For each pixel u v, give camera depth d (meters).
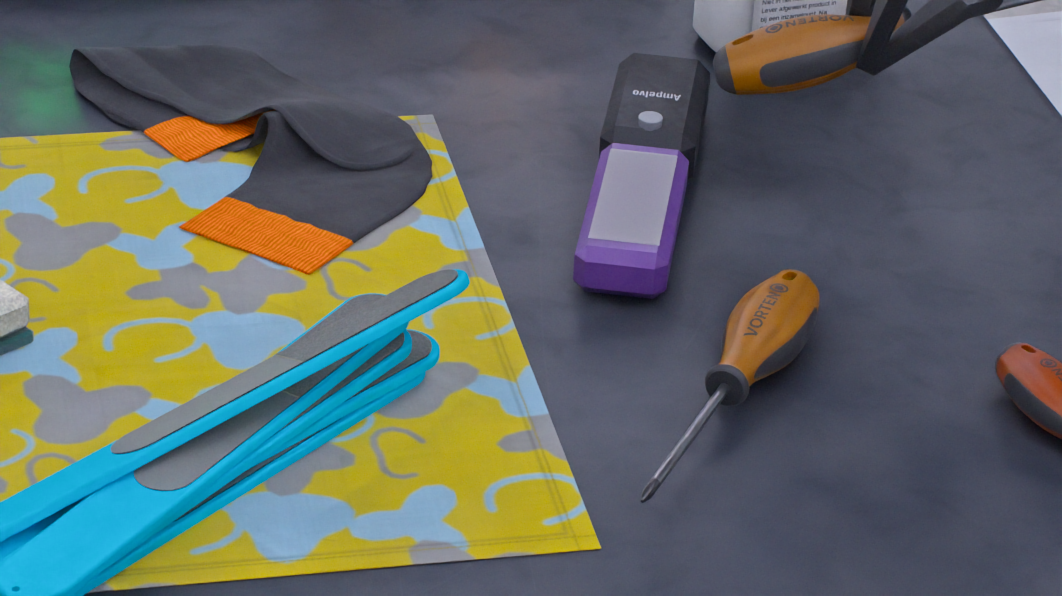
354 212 1.352
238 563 1.118
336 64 1.489
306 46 1.505
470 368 1.245
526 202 1.374
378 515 1.149
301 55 1.496
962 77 1.510
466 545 1.135
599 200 1.321
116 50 1.451
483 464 1.183
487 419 1.212
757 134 1.445
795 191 1.396
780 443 1.208
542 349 1.263
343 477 1.171
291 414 1.166
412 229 1.345
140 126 1.412
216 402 1.147
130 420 1.198
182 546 1.125
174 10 1.534
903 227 1.371
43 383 1.219
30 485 1.155
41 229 1.329
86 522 1.099
